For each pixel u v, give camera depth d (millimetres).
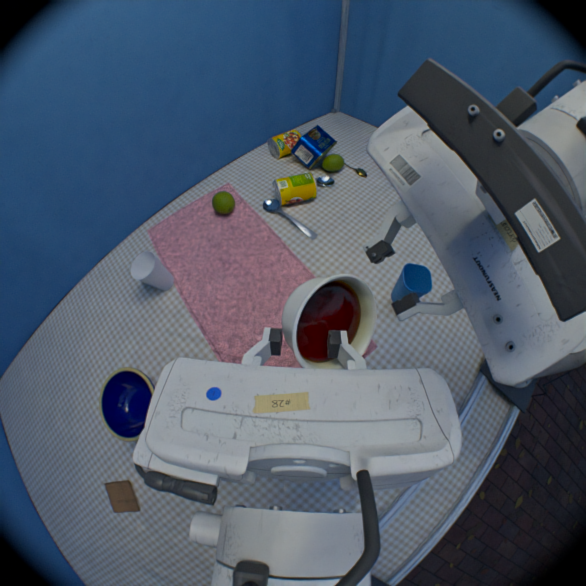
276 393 141
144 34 288
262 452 105
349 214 644
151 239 622
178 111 499
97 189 472
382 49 580
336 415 129
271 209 653
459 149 75
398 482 106
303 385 146
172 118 503
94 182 453
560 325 85
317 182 684
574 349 84
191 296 544
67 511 302
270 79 616
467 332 494
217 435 120
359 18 523
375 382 146
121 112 394
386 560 292
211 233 621
